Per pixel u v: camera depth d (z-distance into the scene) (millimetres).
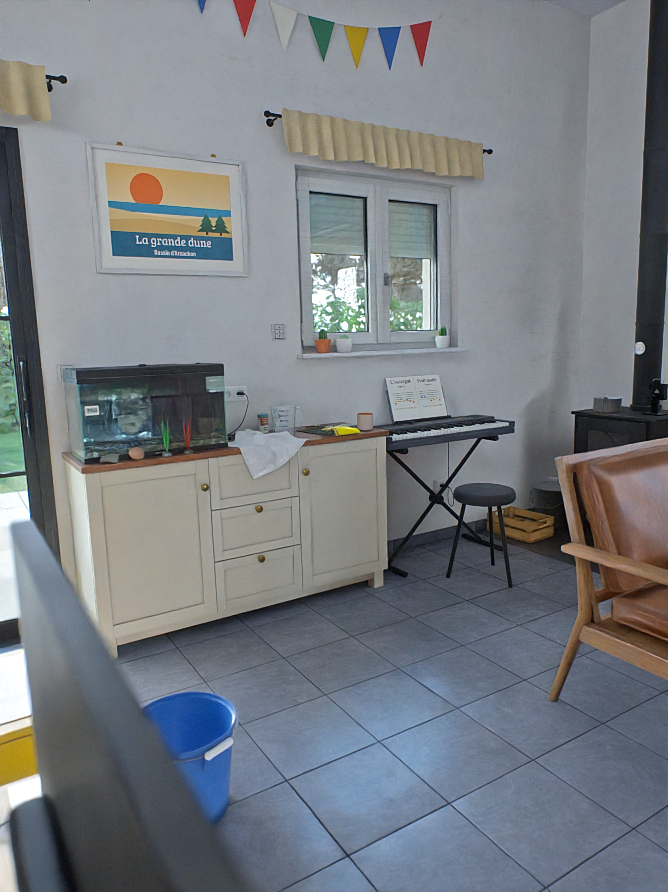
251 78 3083
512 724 2136
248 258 3188
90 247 2803
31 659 576
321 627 2896
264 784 1882
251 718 2214
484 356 4097
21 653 1748
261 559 2888
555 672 2455
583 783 1847
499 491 3274
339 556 3159
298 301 3361
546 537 4042
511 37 3889
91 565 2556
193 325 3085
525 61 3971
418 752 2007
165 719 1870
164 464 2635
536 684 2375
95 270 2825
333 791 1845
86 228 2785
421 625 2886
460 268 3904
